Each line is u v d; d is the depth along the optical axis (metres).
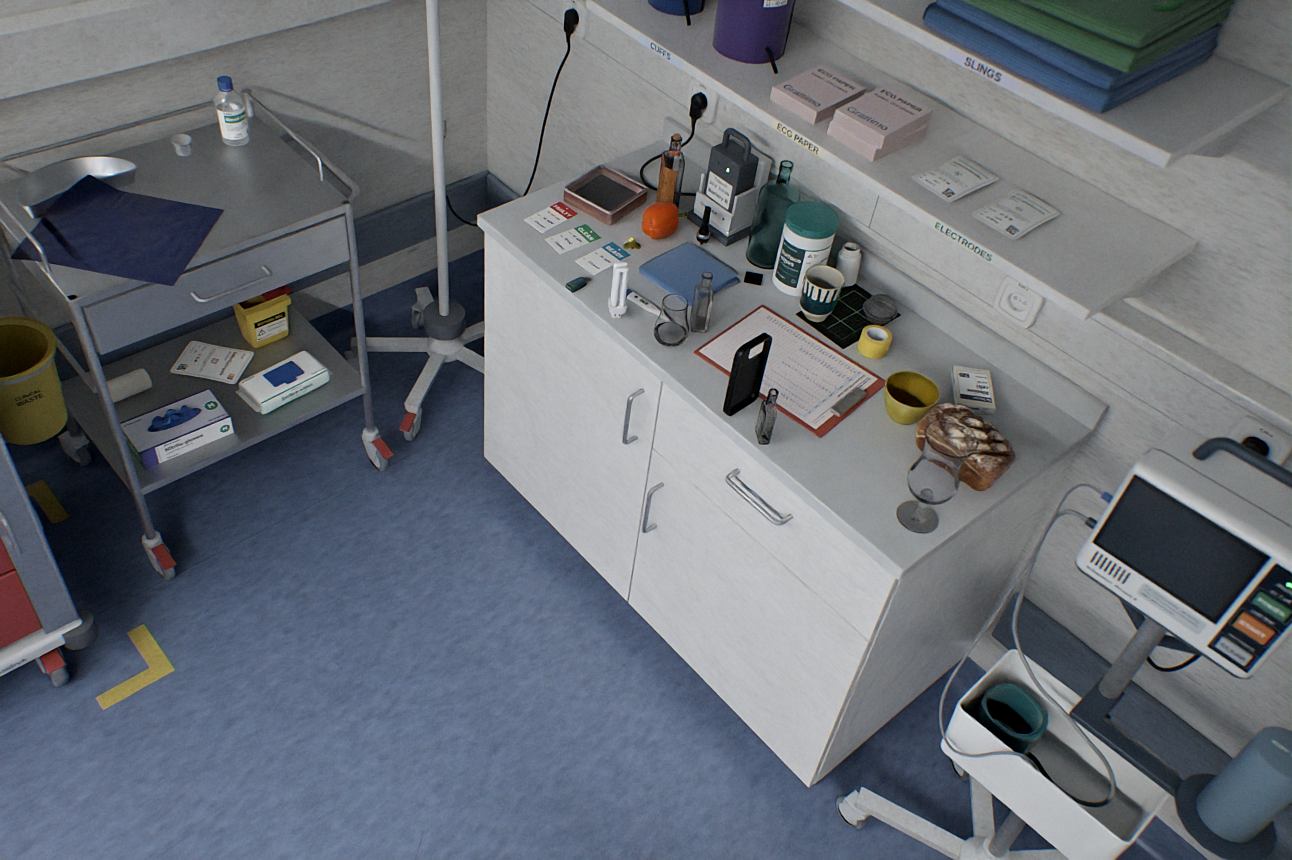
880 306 2.423
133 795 2.506
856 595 2.084
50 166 2.516
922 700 2.809
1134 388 2.050
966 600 2.437
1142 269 1.853
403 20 3.040
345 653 2.775
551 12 2.875
